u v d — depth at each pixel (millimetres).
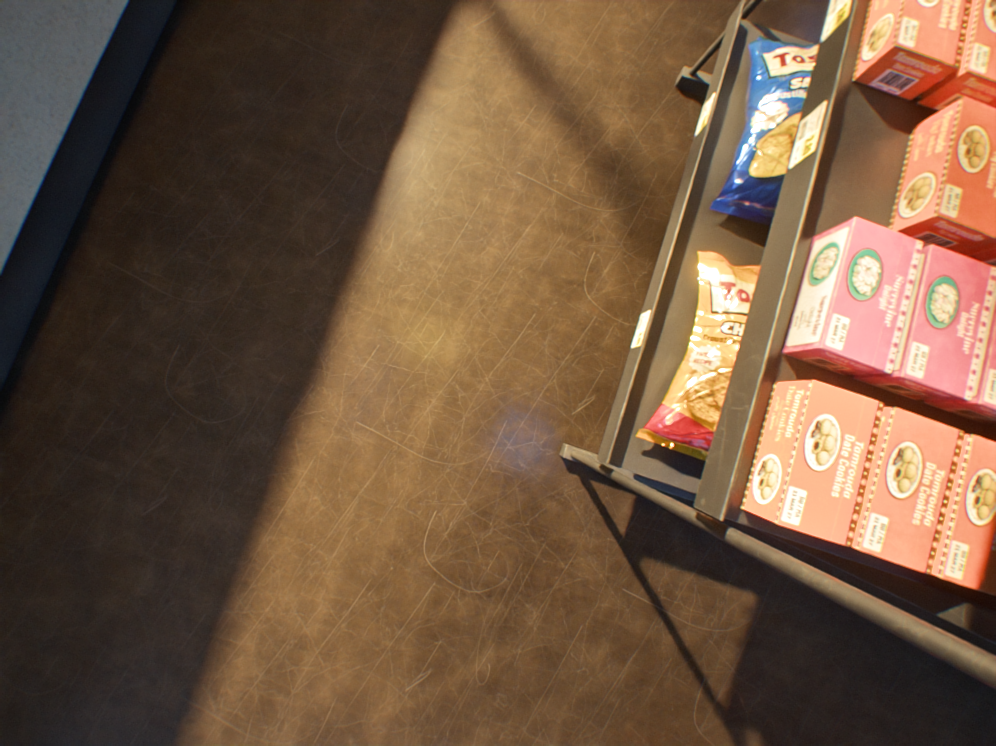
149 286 735
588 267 750
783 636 695
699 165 601
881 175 386
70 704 668
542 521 707
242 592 689
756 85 562
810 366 368
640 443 563
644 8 799
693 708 682
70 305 729
